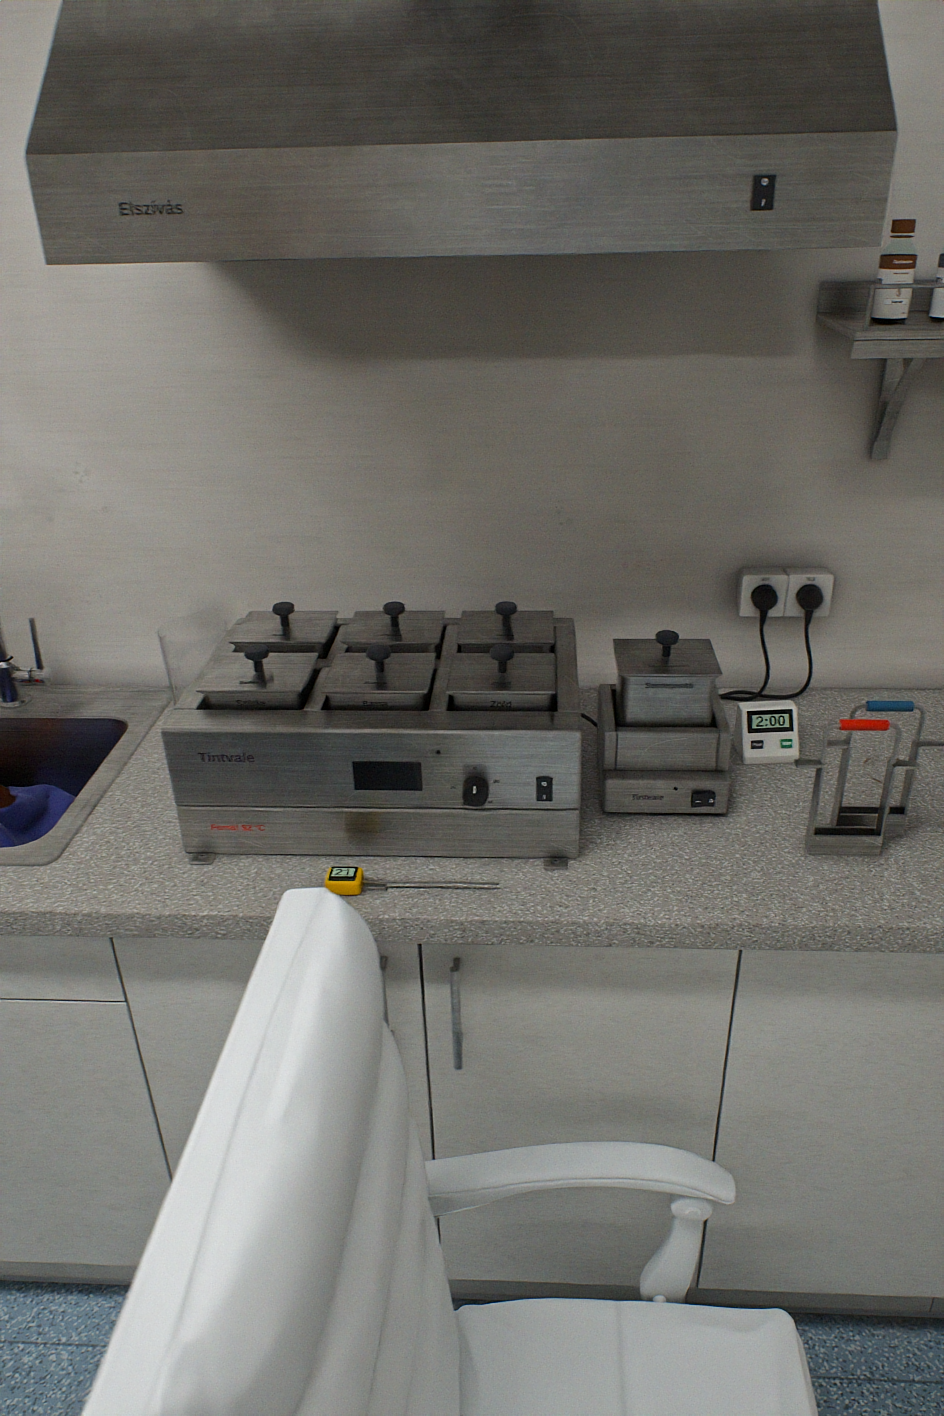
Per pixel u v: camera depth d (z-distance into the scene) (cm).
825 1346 163.6
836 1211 146.7
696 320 145.8
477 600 168.1
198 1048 138.2
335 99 98.8
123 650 176.1
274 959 83.5
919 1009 127.8
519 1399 109.2
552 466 156.9
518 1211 150.7
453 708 128.5
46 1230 159.2
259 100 99.3
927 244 139.5
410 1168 92.7
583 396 151.7
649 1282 120.5
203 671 138.3
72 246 102.2
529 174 96.9
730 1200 111.1
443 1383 96.2
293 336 149.9
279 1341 56.7
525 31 100.7
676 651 138.3
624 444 154.7
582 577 165.1
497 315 147.0
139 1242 159.3
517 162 96.5
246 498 162.0
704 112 95.6
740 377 149.1
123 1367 54.9
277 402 154.6
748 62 97.5
